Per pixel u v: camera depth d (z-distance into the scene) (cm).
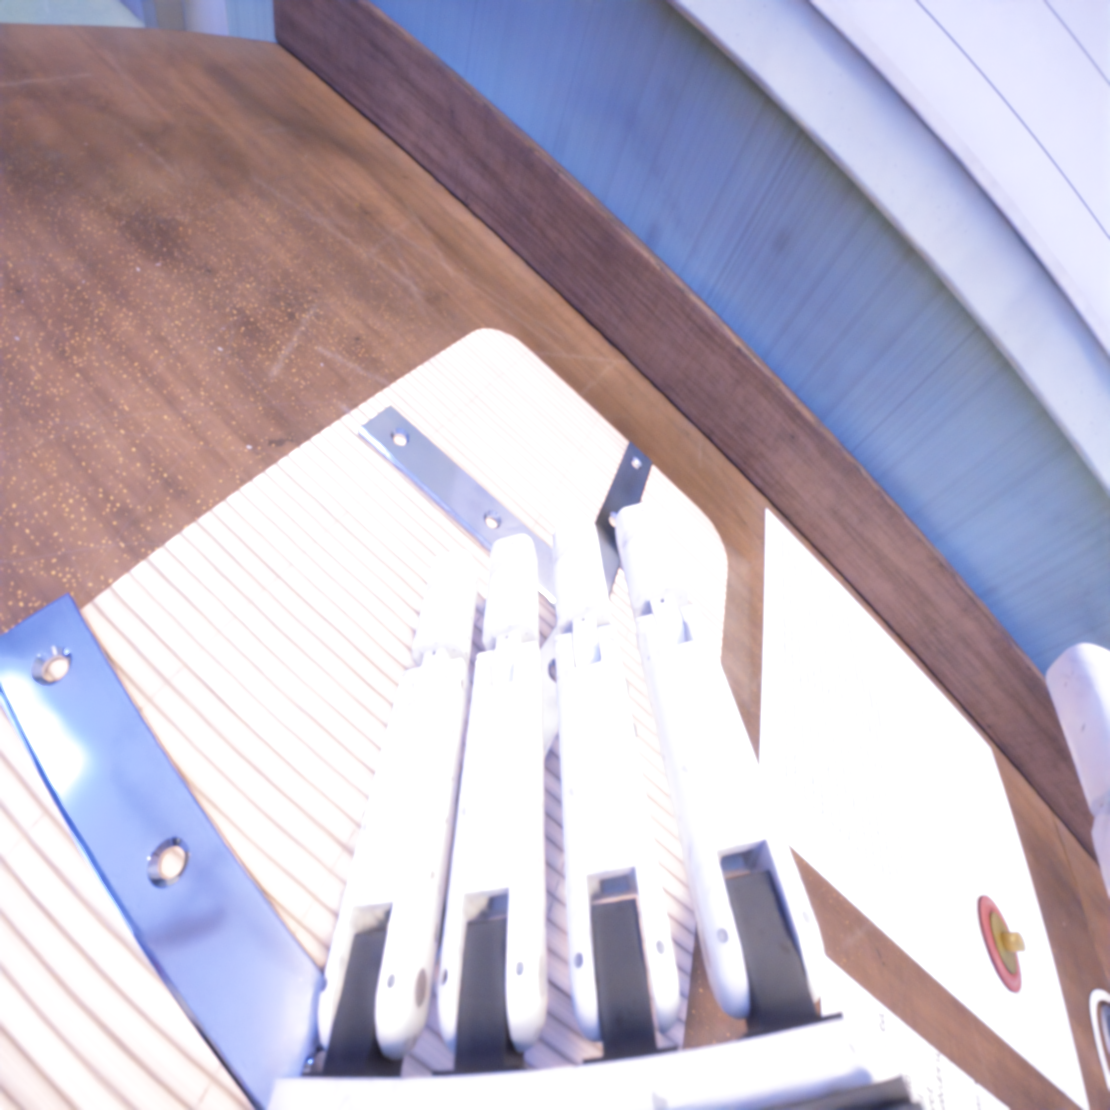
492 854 5.6
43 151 13.6
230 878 7.4
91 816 6.7
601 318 29.4
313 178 21.9
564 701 7.0
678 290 26.0
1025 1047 16.3
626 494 20.4
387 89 27.6
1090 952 23.8
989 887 21.0
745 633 20.9
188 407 12.1
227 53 24.7
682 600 8.6
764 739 17.7
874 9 14.8
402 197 25.8
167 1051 6.0
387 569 12.5
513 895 5.2
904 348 23.1
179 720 8.3
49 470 9.3
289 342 15.4
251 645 9.7
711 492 26.6
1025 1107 14.6
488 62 25.5
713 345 26.7
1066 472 21.7
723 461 29.9
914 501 27.1
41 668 7.3
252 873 7.8
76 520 9.2
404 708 7.7
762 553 26.0
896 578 28.6
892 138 16.8
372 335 18.0
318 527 12.1
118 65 18.5
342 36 26.8
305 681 10.0
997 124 14.6
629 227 27.0
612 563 17.4
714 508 25.7
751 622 21.6
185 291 14.1
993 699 29.4
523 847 5.6
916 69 15.1
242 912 7.2
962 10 13.5
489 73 25.8
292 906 7.9
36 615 7.5
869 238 21.4
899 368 23.7
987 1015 16.2
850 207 21.1
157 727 8.0
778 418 27.1
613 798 5.7
